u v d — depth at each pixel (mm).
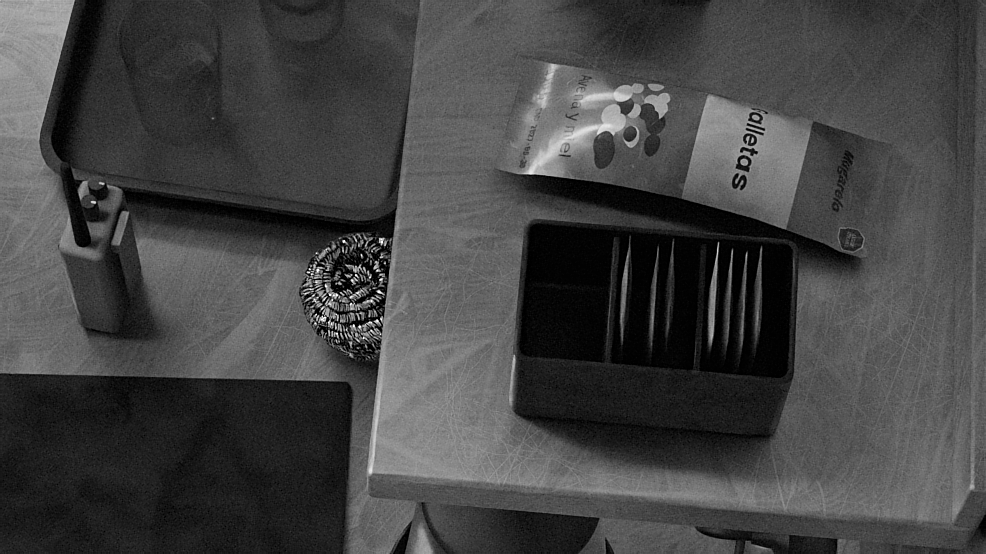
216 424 1697
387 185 1774
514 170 1137
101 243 1634
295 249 1760
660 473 1091
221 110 1798
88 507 1673
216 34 1823
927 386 1108
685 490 1088
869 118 1161
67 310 1740
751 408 1071
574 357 1108
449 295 1124
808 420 1101
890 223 1140
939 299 1125
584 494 1088
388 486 1098
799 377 1109
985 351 1070
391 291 1125
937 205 1143
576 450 1095
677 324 1115
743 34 1179
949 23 1182
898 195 1145
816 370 1111
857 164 1137
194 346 1730
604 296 1120
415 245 1134
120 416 1699
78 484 1679
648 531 1678
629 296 1062
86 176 1753
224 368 1724
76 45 1798
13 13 1835
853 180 1133
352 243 1696
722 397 1064
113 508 1673
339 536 1666
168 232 1765
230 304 1743
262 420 1698
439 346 1114
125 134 1790
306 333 1734
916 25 1181
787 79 1169
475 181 1147
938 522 1083
